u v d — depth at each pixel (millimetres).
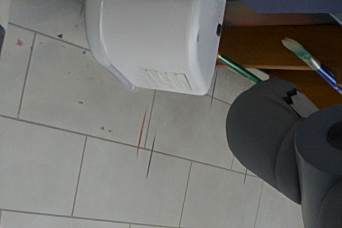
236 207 896
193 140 794
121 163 706
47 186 634
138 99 707
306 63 510
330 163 79
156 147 744
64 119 633
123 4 146
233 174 875
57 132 630
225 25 582
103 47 156
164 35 148
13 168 598
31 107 600
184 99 766
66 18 608
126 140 705
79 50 629
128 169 716
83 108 649
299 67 518
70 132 642
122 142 701
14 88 580
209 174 832
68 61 622
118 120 690
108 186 698
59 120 629
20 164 603
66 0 603
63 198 652
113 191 705
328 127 85
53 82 613
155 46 152
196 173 811
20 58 578
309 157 81
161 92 733
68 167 649
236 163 876
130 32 150
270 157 92
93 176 678
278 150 91
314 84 658
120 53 158
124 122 697
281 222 1006
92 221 689
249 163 99
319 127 85
